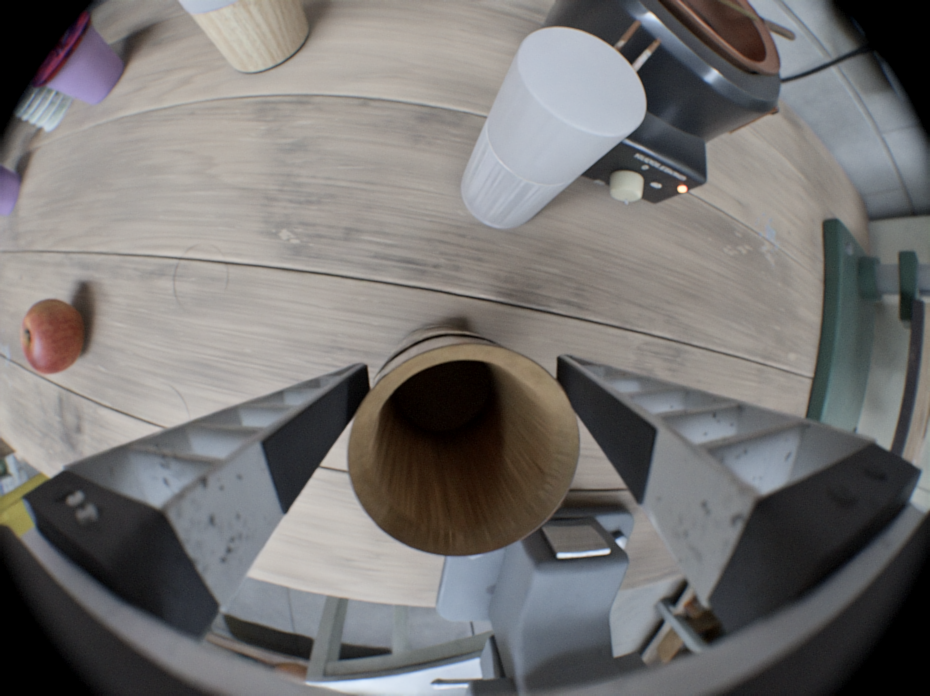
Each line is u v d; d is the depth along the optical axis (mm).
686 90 123
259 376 210
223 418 65
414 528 105
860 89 126
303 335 212
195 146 179
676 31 97
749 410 52
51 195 143
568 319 237
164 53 151
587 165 123
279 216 199
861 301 274
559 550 192
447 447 187
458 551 103
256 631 1137
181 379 200
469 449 179
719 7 109
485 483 140
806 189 271
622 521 251
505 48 204
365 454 100
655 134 159
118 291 181
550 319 235
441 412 215
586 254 233
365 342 219
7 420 148
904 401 155
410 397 210
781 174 260
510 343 233
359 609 1190
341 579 236
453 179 214
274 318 207
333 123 196
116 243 175
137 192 173
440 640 1273
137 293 185
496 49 204
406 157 207
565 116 89
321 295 211
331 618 492
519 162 128
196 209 187
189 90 167
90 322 177
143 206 176
